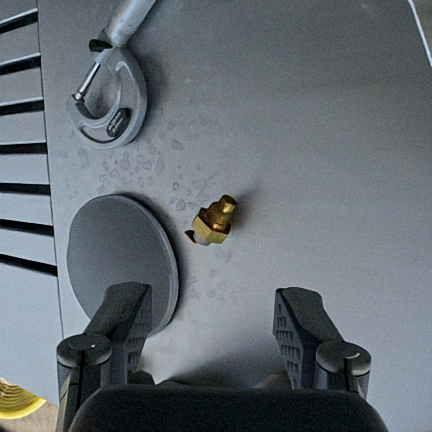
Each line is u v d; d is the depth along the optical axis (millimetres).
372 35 191
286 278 232
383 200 199
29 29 327
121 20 251
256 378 252
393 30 186
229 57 232
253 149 232
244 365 255
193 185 258
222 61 235
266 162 229
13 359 409
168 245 270
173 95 257
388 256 201
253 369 252
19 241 374
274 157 226
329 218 214
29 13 327
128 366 105
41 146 536
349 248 211
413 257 194
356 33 195
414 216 192
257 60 223
